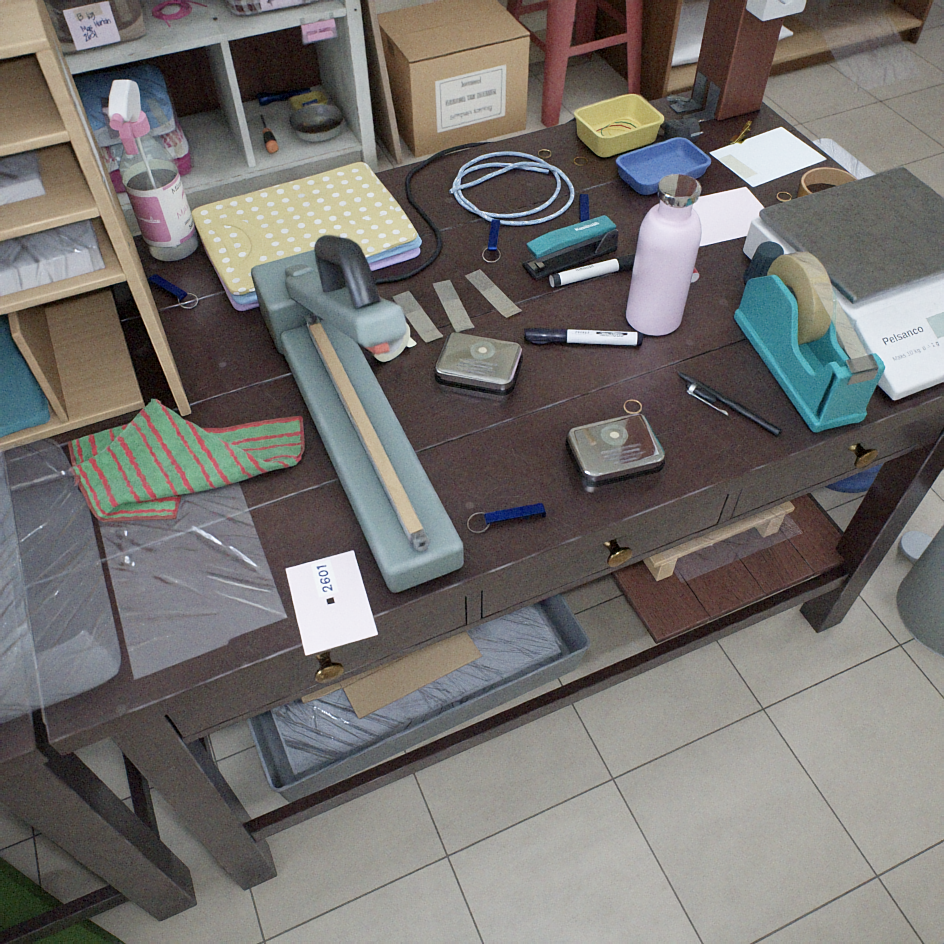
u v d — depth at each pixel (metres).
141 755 0.932
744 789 1.466
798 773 1.481
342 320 0.717
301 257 1.064
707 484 0.953
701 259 1.183
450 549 0.850
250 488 0.958
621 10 2.744
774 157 1.325
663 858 1.401
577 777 1.482
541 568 1.003
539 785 1.474
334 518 0.933
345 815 1.449
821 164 1.313
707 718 1.541
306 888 1.382
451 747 1.313
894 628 1.643
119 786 1.483
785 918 1.346
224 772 1.495
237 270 1.132
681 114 1.402
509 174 1.309
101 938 1.287
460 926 1.346
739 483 0.974
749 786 1.469
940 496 1.826
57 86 0.711
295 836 1.430
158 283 1.152
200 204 2.421
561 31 2.495
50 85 0.709
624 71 2.840
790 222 1.110
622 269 1.164
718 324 1.106
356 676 1.545
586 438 0.952
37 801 0.934
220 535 0.921
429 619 0.982
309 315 1.024
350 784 1.280
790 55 2.785
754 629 1.645
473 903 1.365
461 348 1.039
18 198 0.804
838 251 1.074
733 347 1.081
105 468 0.954
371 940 1.336
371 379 0.987
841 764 1.489
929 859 1.395
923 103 2.744
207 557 0.904
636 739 1.520
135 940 1.340
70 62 2.030
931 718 1.536
